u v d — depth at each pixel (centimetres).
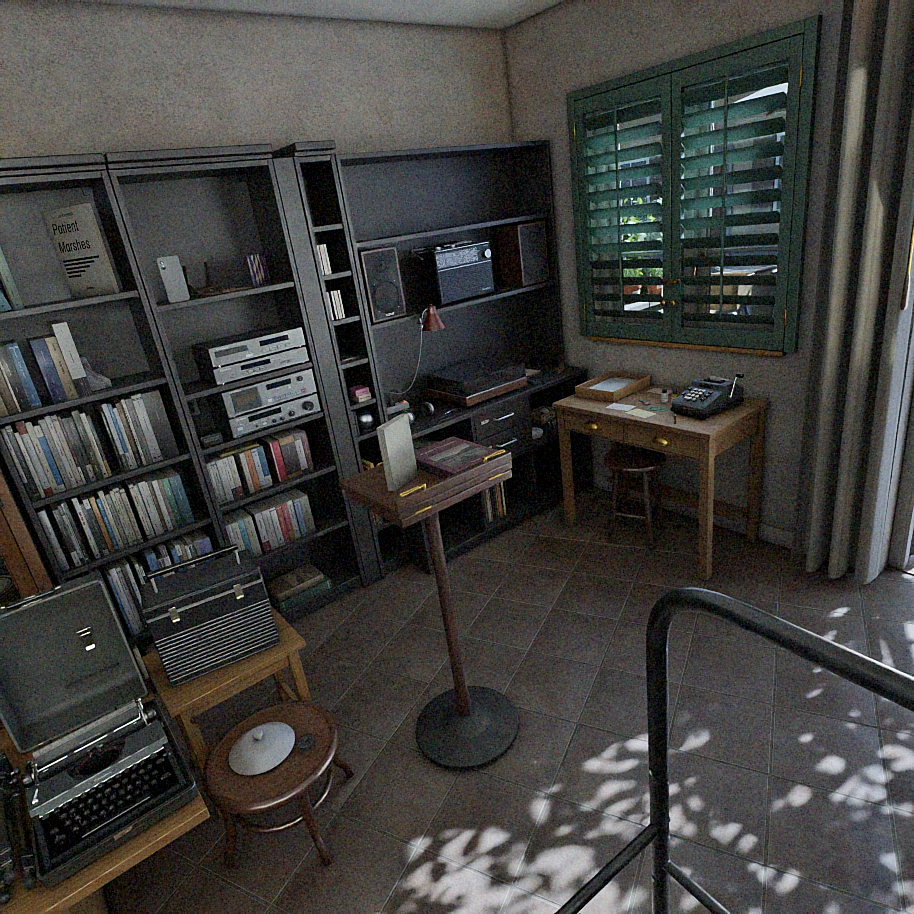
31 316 228.3
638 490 341.4
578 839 178.3
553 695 231.3
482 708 222.8
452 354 353.5
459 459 181.9
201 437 252.7
